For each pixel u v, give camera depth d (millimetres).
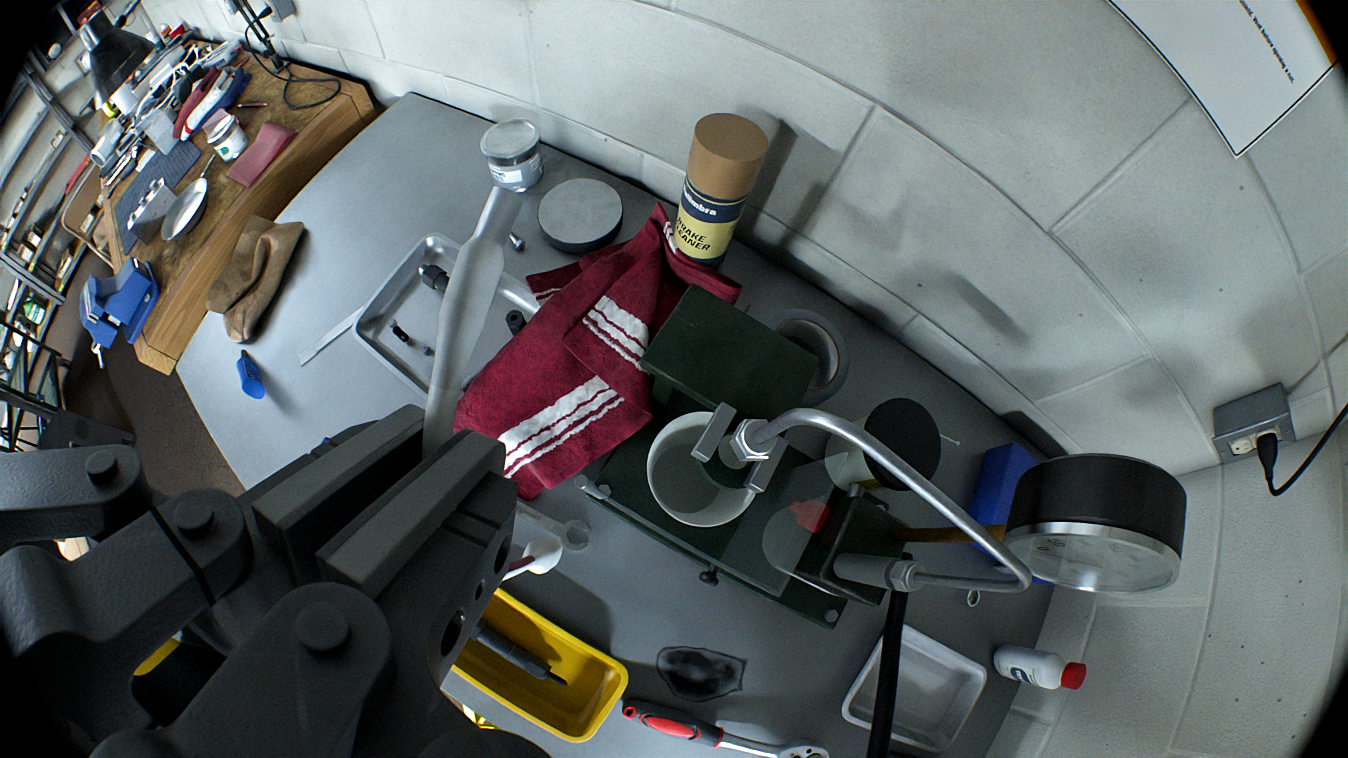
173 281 403
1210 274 173
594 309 461
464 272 53
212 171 483
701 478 430
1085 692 307
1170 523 92
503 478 61
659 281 473
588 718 339
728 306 269
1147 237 209
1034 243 303
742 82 347
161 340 391
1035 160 244
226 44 620
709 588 409
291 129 525
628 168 539
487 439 62
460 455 56
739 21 289
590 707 347
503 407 406
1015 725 377
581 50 390
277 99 561
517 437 403
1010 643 415
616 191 523
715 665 381
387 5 403
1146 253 219
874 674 390
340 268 461
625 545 412
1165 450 333
